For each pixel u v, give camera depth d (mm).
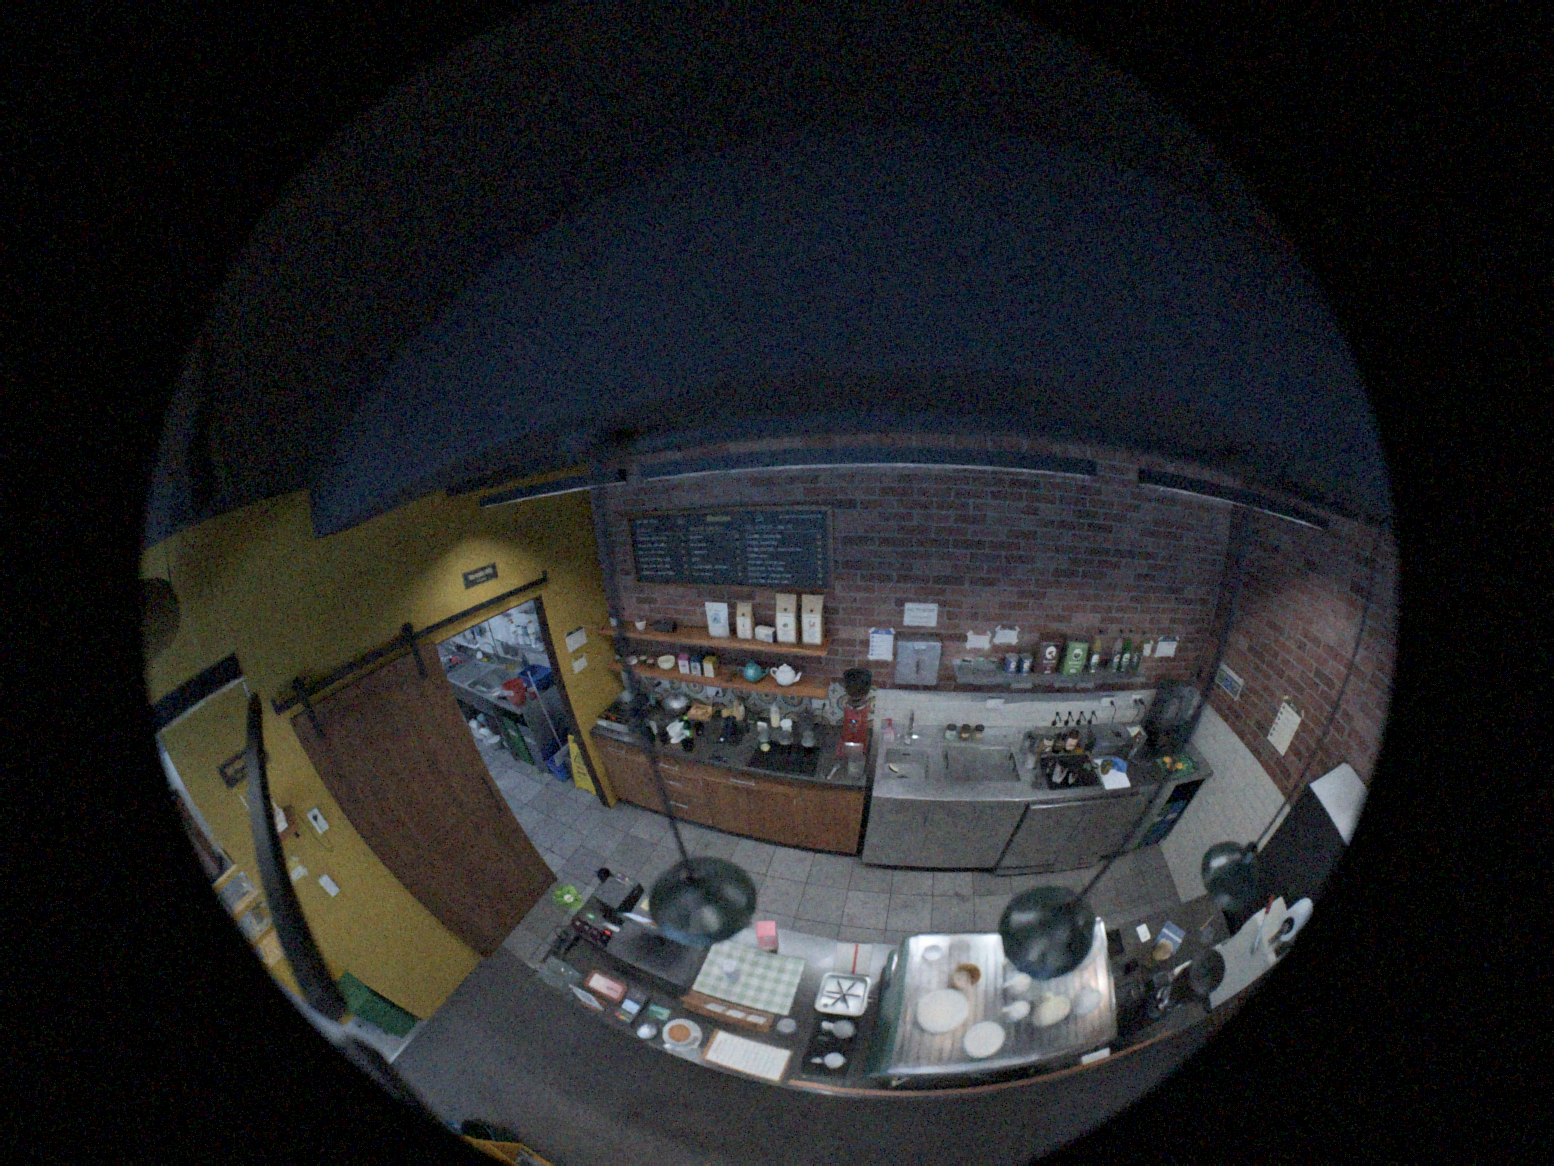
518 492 1491
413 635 1386
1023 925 469
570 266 243
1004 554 2037
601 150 149
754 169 178
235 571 435
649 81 83
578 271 243
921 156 141
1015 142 107
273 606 645
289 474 531
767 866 2412
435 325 310
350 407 428
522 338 279
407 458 396
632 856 2464
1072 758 1917
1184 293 106
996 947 692
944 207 157
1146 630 1810
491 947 1349
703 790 2568
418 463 387
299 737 682
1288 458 117
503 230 211
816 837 2410
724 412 386
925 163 144
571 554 2617
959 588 2183
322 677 884
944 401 323
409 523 1378
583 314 255
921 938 803
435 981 835
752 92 109
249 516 488
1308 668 536
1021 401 277
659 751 2528
